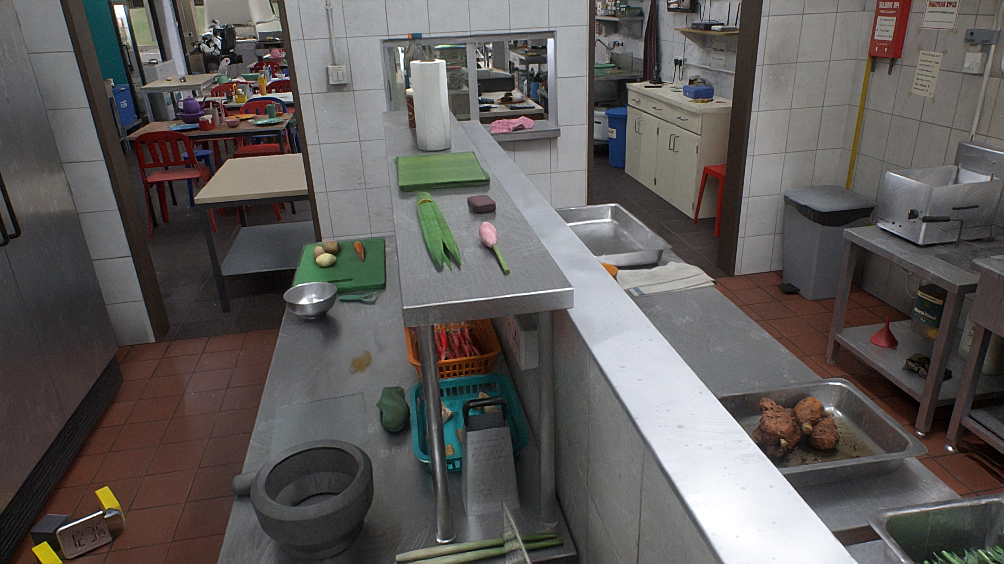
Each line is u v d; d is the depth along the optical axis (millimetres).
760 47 3682
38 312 2512
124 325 3623
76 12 3075
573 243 1264
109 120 3310
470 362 1550
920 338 3050
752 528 591
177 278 4533
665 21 6246
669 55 6240
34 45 3048
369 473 1128
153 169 7540
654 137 5821
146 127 5668
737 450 690
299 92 3333
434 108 1729
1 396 2231
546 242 1274
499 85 5577
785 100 3830
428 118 1738
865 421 1353
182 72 12811
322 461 1208
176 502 2503
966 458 2561
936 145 3324
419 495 1247
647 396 786
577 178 3779
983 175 2748
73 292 2795
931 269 2522
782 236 4177
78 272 2857
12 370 2308
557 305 942
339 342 1809
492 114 4701
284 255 4205
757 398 1408
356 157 3507
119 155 3385
